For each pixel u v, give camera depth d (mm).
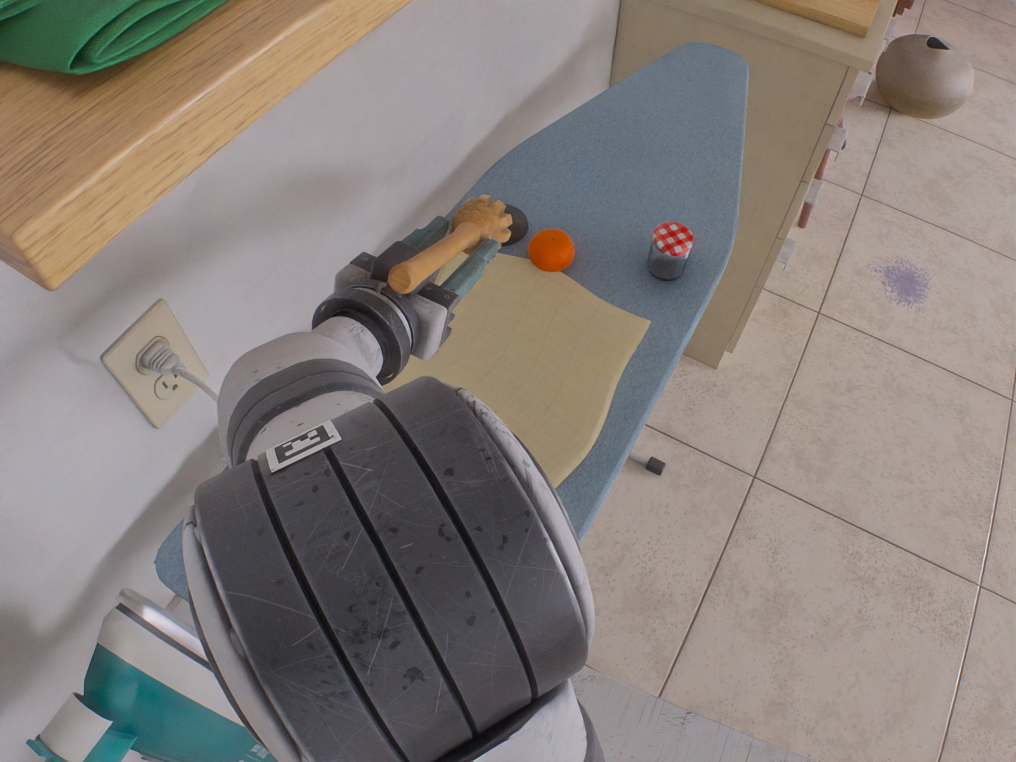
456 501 118
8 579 513
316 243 711
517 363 730
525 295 781
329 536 114
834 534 1525
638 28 1193
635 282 796
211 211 558
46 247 150
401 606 111
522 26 900
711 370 1770
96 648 331
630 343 747
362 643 108
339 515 116
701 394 1729
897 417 1699
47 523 531
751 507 1561
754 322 1860
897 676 1347
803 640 1393
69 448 523
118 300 509
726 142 943
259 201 606
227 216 578
